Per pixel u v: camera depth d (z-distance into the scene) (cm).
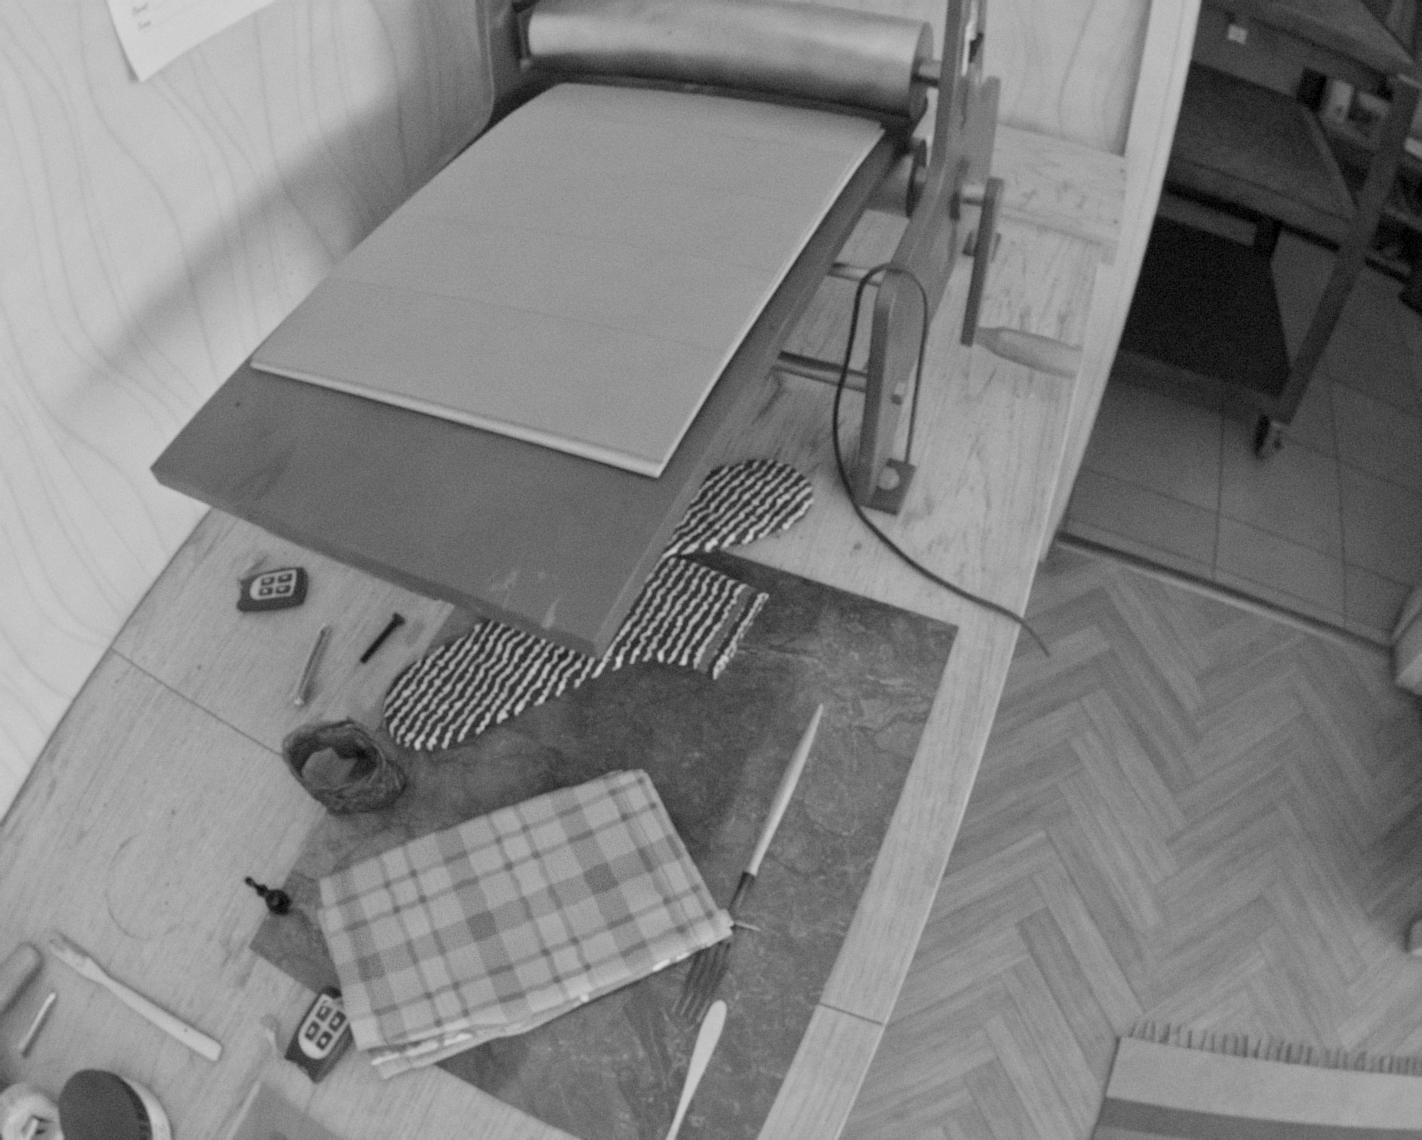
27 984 46.5
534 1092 45.3
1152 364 177.0
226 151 59.7
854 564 66.0
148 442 63.3
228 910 51.7
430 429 45.2
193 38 50.5
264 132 62.6
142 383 60.7
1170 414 194.6
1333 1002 116.1
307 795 56.7
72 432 55.2
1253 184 135.4
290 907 51.7
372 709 60.5
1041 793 144.5
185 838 54.6
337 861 53.7
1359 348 211.3
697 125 61.4
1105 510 178.6
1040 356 72.0
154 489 65.4
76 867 52.8
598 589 39.1
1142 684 155.1
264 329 72.0
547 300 49.3
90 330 53.8
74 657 60.8
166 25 47.6
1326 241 244.6
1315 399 198.2
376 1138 43.4
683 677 60.9
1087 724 151.2
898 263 54.3
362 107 72.1
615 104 64.8
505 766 57.5
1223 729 148.5
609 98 65.8
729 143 59.3
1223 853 135.0
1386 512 176.2
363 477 43.6
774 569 65.7
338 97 68.7
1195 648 158.6
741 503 68.6
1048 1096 115.0
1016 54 100.1
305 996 48.5
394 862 52.2
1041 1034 121.0
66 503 56.5
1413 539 171.3
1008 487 69.8
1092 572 169.8
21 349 48.1
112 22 43.2
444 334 48.3
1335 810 136.7
